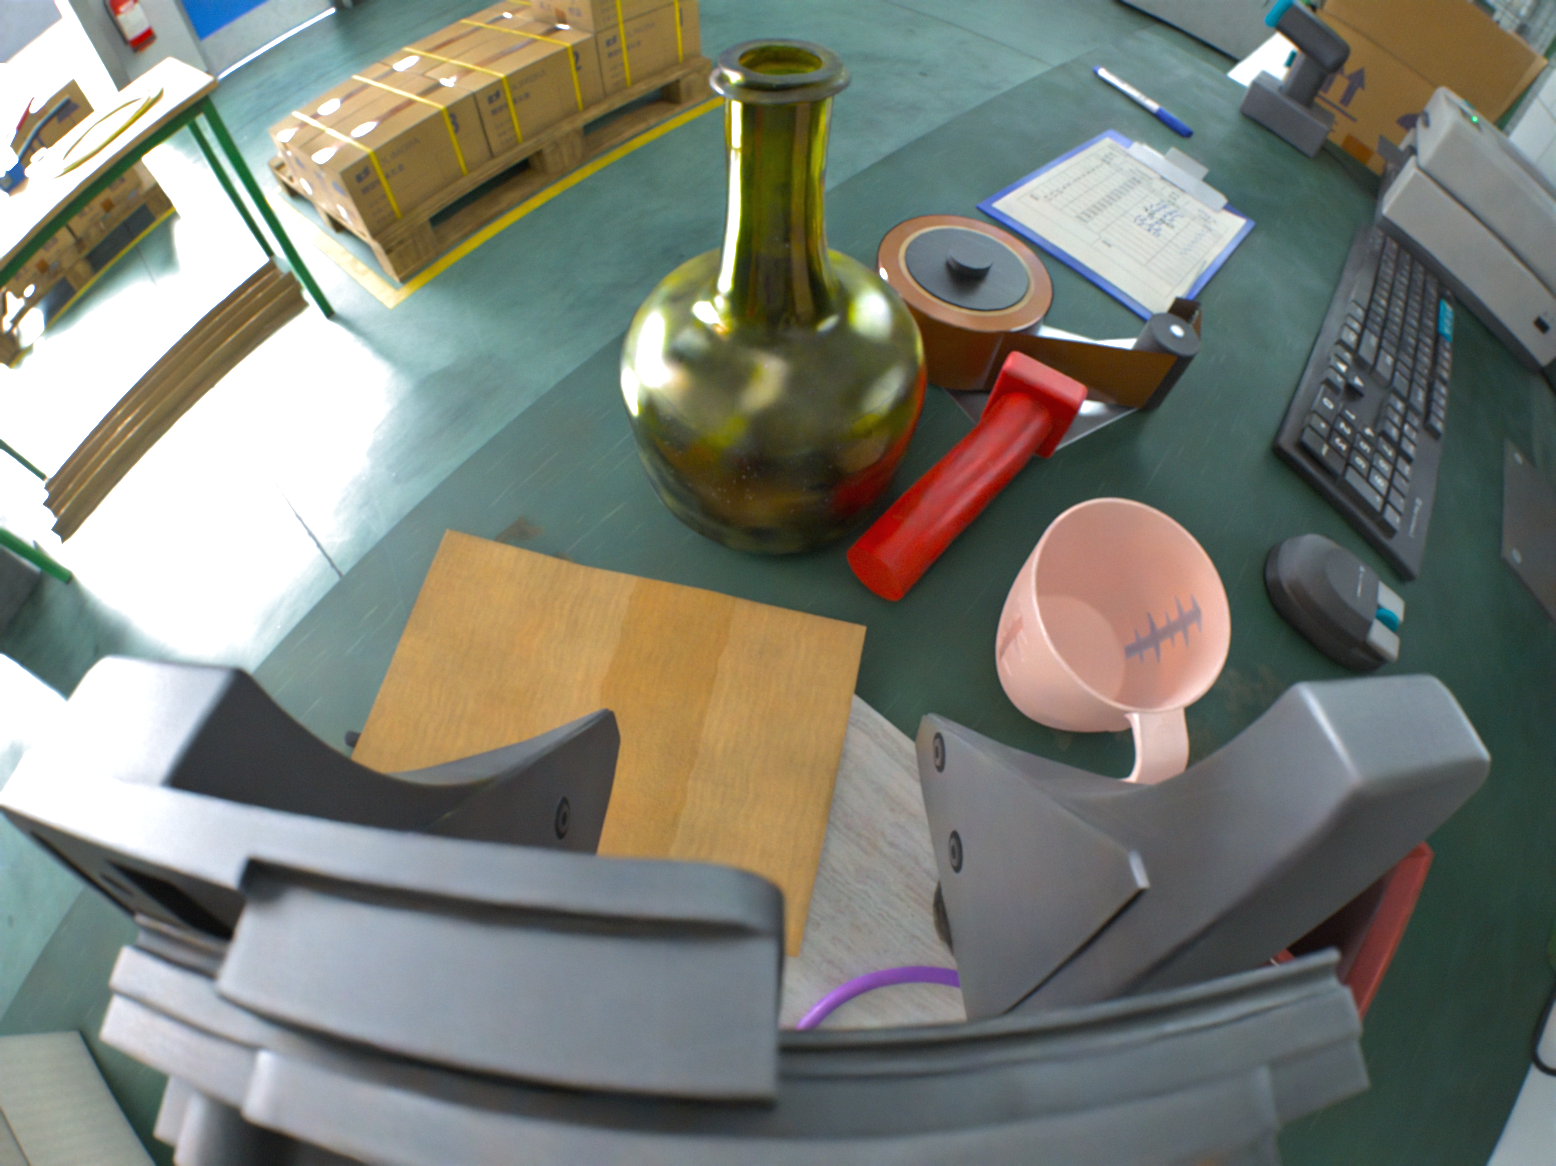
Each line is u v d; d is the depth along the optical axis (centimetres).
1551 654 30.8
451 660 29.5
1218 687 30.4
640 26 153.2
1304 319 41.8
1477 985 22.6
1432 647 31.1
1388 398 36.8
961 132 48.6
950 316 32.2
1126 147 49.3
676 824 27.4
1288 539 31.8
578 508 33.8
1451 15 36.7
